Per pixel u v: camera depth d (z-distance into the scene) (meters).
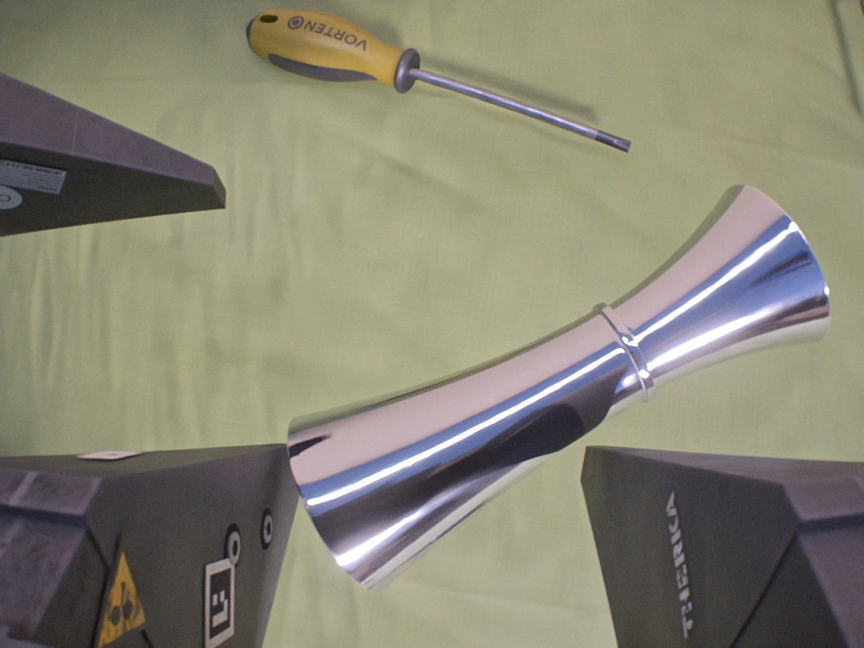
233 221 0.329
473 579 0.277
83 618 0.051
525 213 0.313
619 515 0.113
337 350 0.307
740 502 0.064
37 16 0.390
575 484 0.282
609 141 0.296
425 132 0.329
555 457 0.285
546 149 0.320
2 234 0.134
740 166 0.308
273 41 0.319
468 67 0.336
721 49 0.325
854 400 0.275
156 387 0.312
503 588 0.274
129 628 0.059
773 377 0.282
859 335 0.282
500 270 0.308
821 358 0.281
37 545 0.051
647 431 0.284
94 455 0.078
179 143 0.345
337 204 0.325
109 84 0.362
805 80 0.316
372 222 0.321
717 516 0.070
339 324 0.310
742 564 0.062
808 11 0.327
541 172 0.318
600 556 0.125
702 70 0.323
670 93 0.321
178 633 0.072
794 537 0.052
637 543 0.101
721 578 0.067
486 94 0.308
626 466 0.110
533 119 0.325
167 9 0.372
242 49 0.356
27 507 0.053
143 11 0.375
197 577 0.080
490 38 0.340
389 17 0.350
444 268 0.311
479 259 0.310
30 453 0.312
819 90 0.314
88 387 0.317
